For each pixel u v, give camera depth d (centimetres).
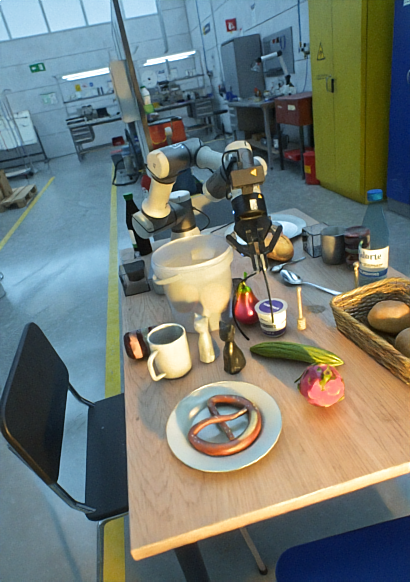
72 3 1042.1
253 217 85.7
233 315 93.3
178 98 1062.7
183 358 80.6
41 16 1041.0
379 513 121.9
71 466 158.8
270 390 74.7
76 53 1088.6
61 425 96.1
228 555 118.8
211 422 66.4
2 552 132.4
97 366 215.7
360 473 56.9
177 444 65.2
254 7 634.6
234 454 62.0
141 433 70.9
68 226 478.5
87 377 208.7
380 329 81.1
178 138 446.7
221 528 54.7
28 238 463.6
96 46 1090.9
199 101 1026.7
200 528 54.0
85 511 89.3
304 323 89.2
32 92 1108.2
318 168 425.0
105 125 1184.1
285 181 483.8
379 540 74.7
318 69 371.1
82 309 278.7
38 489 151.9
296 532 121.3
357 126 333.7
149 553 53.8
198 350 89.8
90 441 109.4
